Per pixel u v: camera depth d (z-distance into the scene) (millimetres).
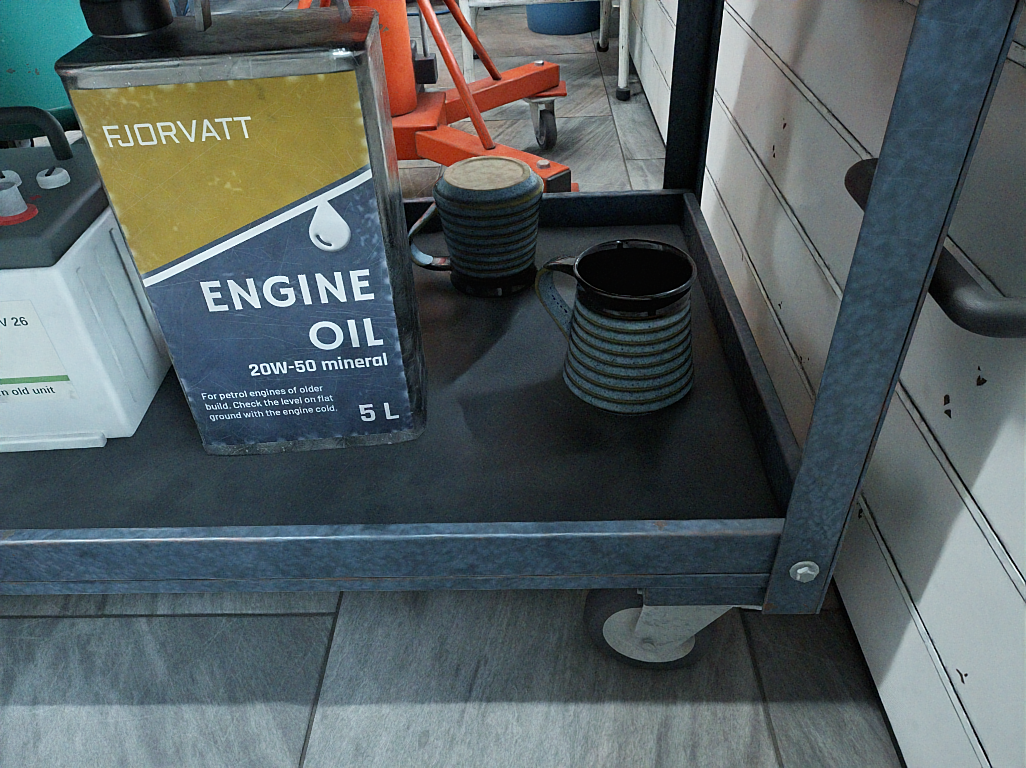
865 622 566
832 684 585
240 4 2747
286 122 421
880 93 521
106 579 484
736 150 902
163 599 678
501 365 644
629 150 1464
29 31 1188
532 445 563
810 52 652
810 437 391
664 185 827
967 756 432
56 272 503
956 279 343
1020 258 374
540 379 626
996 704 402
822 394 374
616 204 827
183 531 465
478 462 552
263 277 479
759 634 622
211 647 637
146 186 439
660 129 1452
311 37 418
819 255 639
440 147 1139
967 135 294
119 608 673
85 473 563
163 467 564
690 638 570
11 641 651
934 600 464
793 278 709
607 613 562
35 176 569
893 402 513
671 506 509
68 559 472
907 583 499
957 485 433
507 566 466
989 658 408
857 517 576
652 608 539
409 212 839
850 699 574
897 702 517
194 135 423
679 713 572
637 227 833
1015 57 372
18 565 477
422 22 1226
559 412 592
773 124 758
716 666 601
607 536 448
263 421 550
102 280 557
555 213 835
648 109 1645
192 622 658
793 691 582
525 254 716
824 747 547
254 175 439
